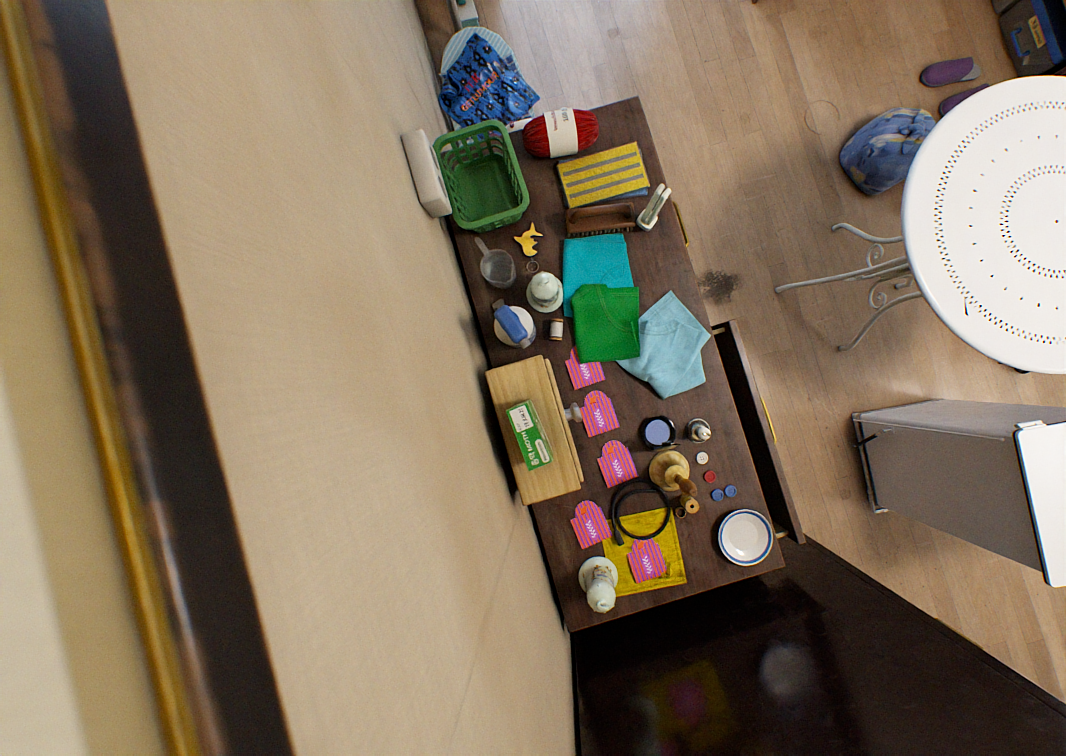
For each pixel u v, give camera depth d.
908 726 0.519
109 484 0.109
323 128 0.365
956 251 0.939
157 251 0.137
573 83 1.718
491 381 0.696
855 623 0.701
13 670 0.084
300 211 0.282
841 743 0.523
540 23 1.729
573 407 0.730
